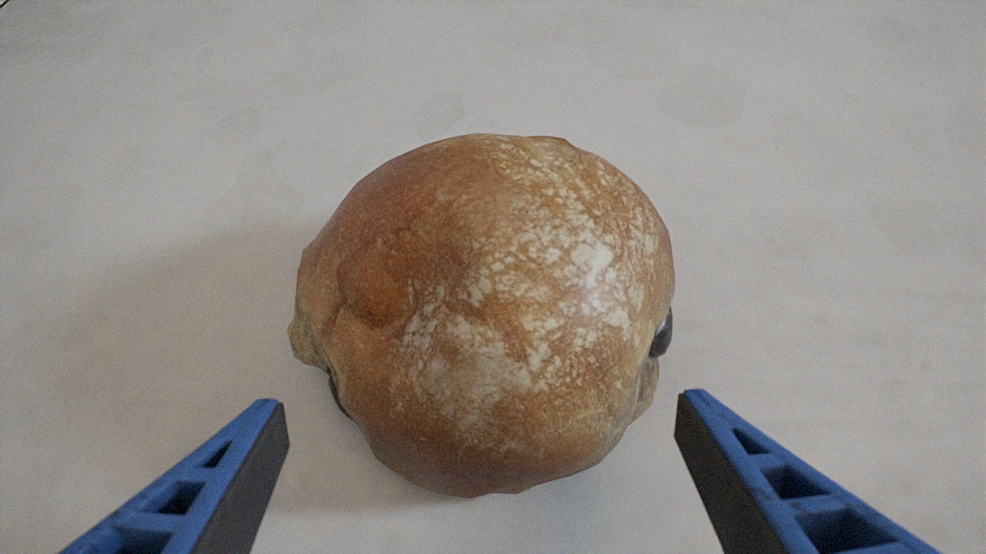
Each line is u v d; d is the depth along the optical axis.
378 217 0.152
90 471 0.177
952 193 0.223
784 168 0.233
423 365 0.139
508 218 0.142
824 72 0.266
